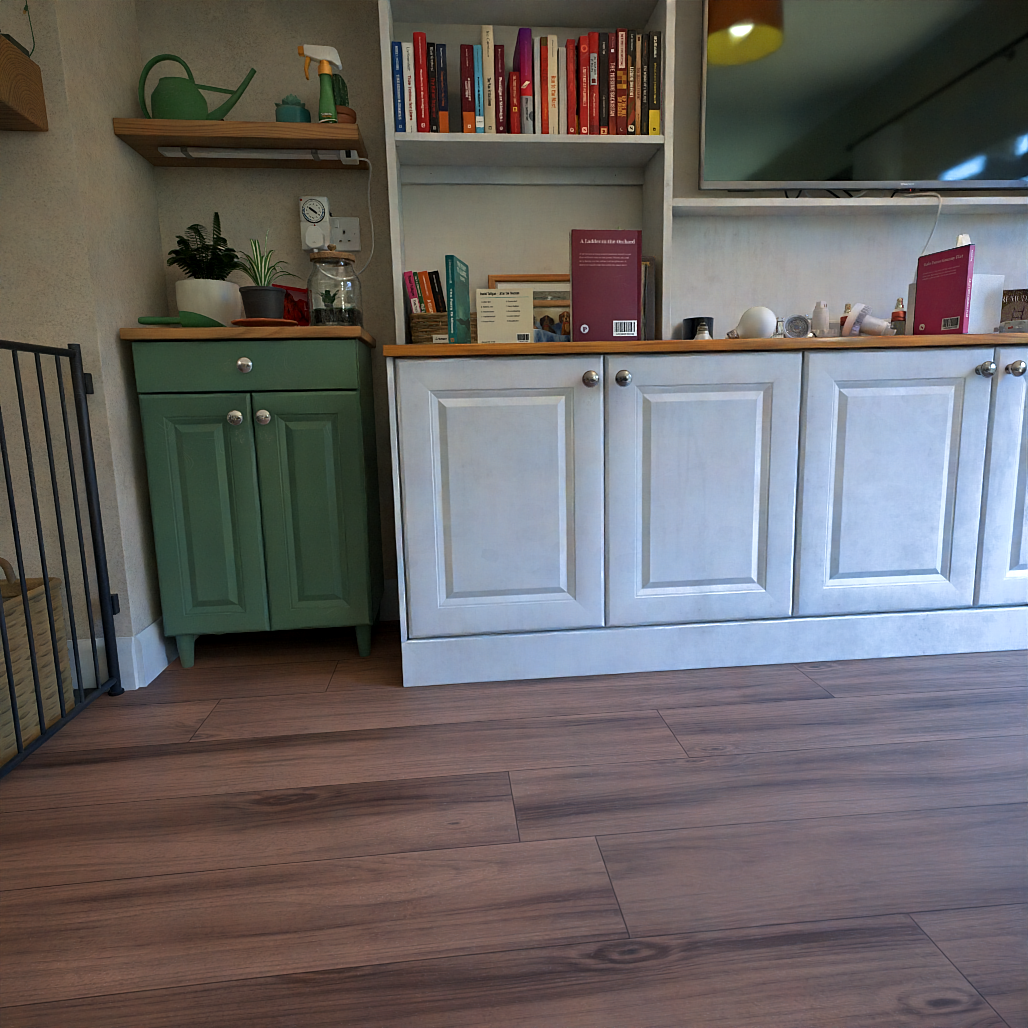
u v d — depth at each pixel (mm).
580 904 868
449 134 1660
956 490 1599
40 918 873
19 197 1403
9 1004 751
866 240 1893
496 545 1510
